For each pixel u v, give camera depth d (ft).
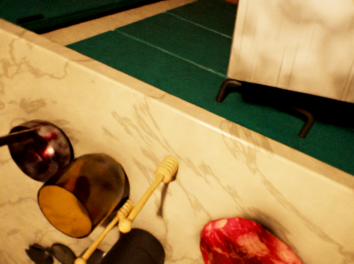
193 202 1.274
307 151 1.303
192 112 1.125
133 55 1.636
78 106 1.286
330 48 0.841
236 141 1.070
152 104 1.138
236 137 1.070
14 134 1.128
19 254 2.121
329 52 0.846
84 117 1.301
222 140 1.090
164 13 2.398
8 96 1.430
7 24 1.326
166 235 1.429
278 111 1.536
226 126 1.106
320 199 1.044
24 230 1.932
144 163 1.285
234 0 3.655
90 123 1.303
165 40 1.936
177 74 1.588
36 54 1.250
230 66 0.971
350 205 1.011
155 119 1.163
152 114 1.158
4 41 1.288
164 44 1.877
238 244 1.201
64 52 1.245
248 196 1.154
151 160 1.263
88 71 1.188
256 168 1.087
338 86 0.875
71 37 1.797
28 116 1.436
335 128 1.546
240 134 1.087
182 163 1.206
